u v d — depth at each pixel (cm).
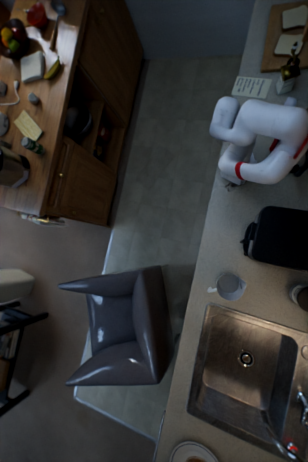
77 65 144.6
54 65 133.7
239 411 104.2
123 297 162.0
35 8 140.2
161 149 214.2
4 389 218.6
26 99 143.1
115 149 214.8
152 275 146.0
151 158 216.5
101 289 143.8
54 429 223.8
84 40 143.7
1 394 220.1
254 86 104.4
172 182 208.0
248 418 101.4
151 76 223.6
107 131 210.6
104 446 207.0
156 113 218.8
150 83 223.4
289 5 100.9
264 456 91.6
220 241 103.1
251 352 110.8
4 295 213.7
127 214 219.5
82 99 182.5
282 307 93.7
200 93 206.9
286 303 93.3
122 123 208.5
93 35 150.6
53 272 240.3
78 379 140.9
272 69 101.2
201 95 206.4
